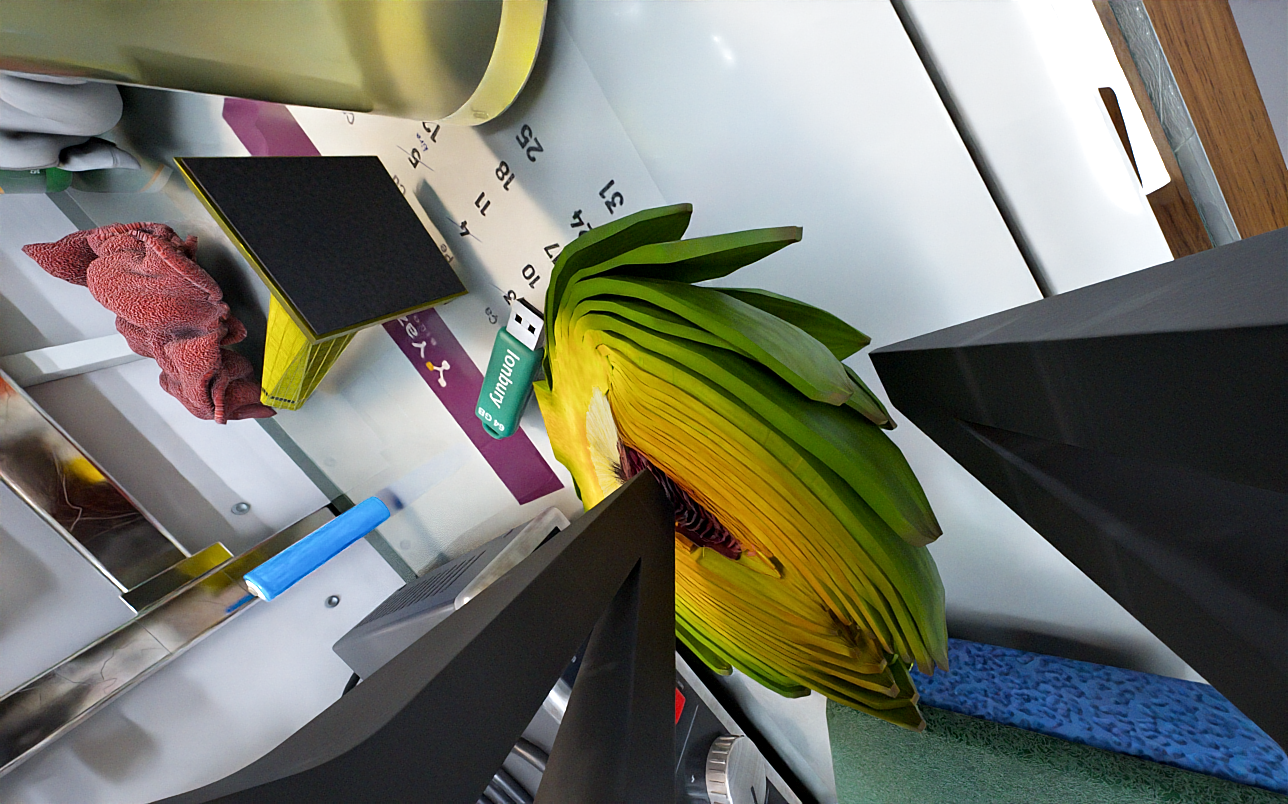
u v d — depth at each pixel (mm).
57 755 204
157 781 220
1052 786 97
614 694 51
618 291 66
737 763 167
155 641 220
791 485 51
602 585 53
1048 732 101
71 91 155
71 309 267
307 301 108
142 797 215
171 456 272
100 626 227
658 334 63
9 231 261
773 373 55
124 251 192
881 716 54
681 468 71
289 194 112
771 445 51
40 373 241
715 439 60
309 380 188
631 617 57
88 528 224
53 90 151
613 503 63
